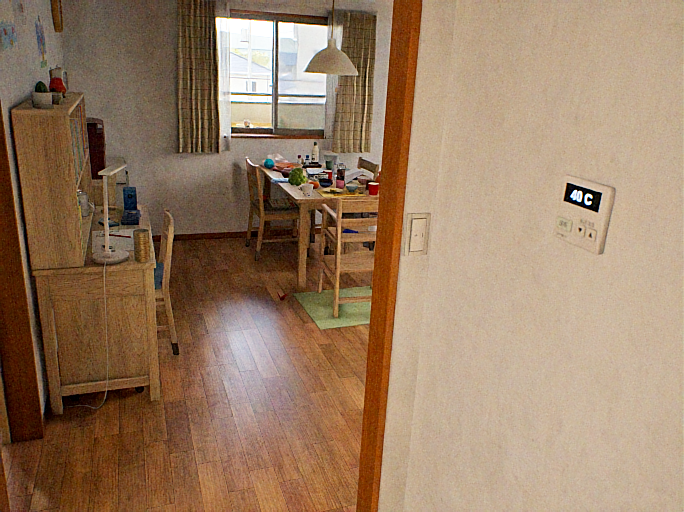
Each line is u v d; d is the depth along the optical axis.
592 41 1.061
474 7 1.406
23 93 2.778
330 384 3.227
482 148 1.408
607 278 1.060
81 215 3.306
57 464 2.509
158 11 4.855
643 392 1.001
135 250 2.742
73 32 4.703
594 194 1.054
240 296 4.325
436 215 1.641
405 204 1.613
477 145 1.427
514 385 1.345
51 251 2.591
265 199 5.288
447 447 1.663
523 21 1.238
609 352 1.067
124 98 4.976
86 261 2.726
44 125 2.426
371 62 5.462
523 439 1.326
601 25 1.040
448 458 1.662
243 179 5.536
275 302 4.254
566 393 1.181
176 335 3.684
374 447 1.857
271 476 2.502
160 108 5.095
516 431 1.349
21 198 2.544
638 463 1.021
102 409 2.899
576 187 1.095
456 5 1.480
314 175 4.768
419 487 1.853
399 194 1.588
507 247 1.337
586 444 1.138
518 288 1.308
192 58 4.910
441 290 1.640
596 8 1.048
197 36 4.864
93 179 3.717
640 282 0.992
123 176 4.713
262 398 3.061
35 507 2.275
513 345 1.338
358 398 3.109
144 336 2.934
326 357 3.514
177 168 5.303
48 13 3.983
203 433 2.757
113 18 4.764
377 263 1.742
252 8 5.087
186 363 3.362
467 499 1.577
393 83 1.564
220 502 2.344
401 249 1.655
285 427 2.834
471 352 1.511
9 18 2.548
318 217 5.916
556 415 1.214
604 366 1.080
